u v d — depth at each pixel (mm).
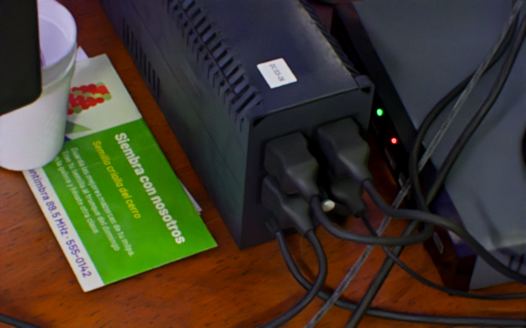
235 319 965
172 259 992
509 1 1135
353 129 940
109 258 989
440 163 1011
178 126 1056
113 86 1103
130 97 1098
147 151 1059
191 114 1017
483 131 1035
